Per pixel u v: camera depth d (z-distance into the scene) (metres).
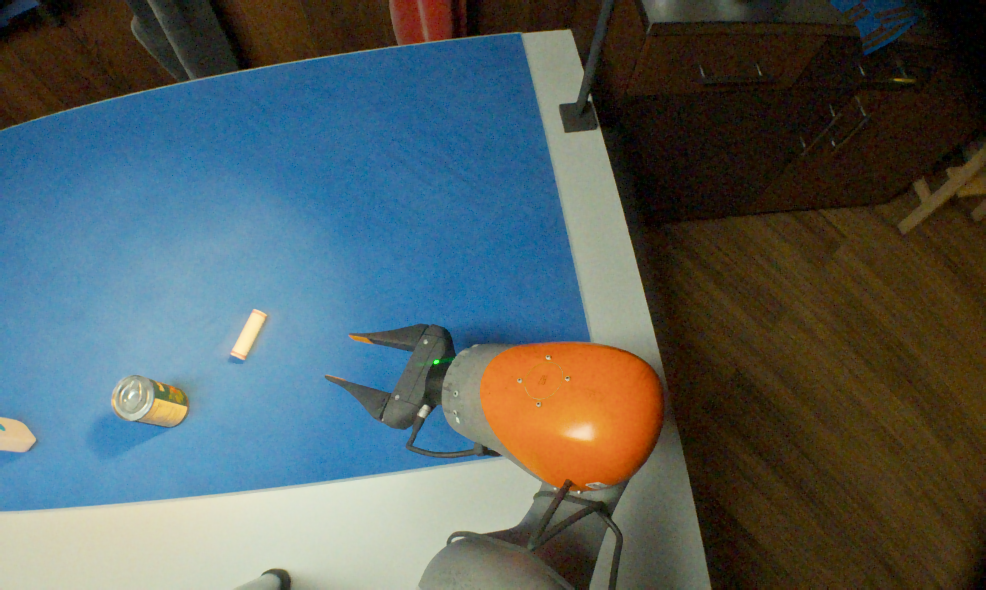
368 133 0.906
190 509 0.729
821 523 1.430
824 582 1.381
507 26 1.322
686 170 1.324
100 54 1.186
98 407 0.772
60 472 0.743
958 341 1.579
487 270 0.827
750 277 1.655
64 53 1.151
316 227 0.854
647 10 0.839
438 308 0.810
